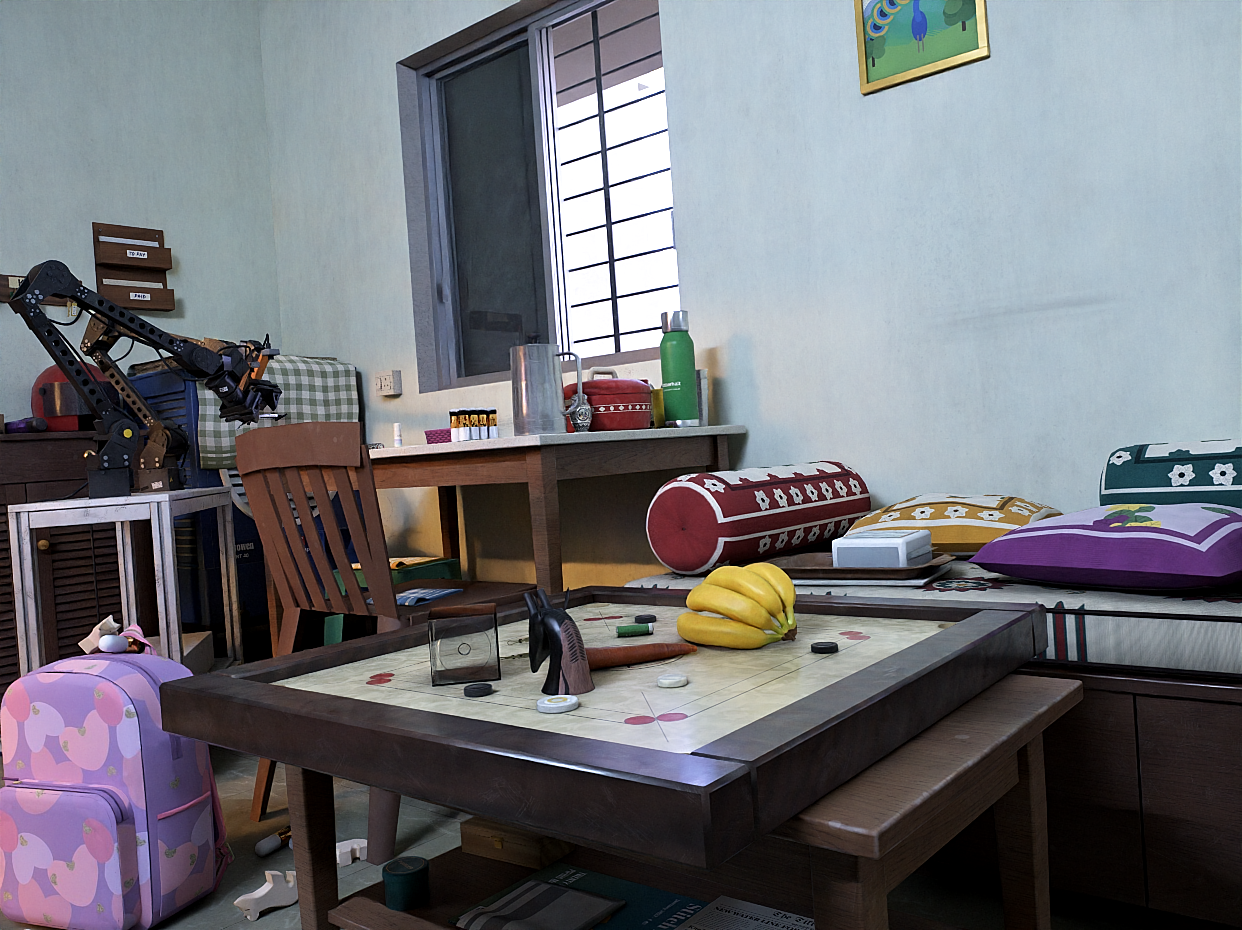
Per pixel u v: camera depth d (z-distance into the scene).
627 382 2.287
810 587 1.669
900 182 2.309
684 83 2.688
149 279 3.637
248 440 2.021
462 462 2.257
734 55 2.581
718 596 1.220
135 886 1.555
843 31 2.381
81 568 3.086
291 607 2.104
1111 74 2.008
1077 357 2.080
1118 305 2.023
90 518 2.236
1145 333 1.994
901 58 2.283
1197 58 1.909
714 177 2.642
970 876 1.538
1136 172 1.988
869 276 2.372
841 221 2.411
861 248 2.381
